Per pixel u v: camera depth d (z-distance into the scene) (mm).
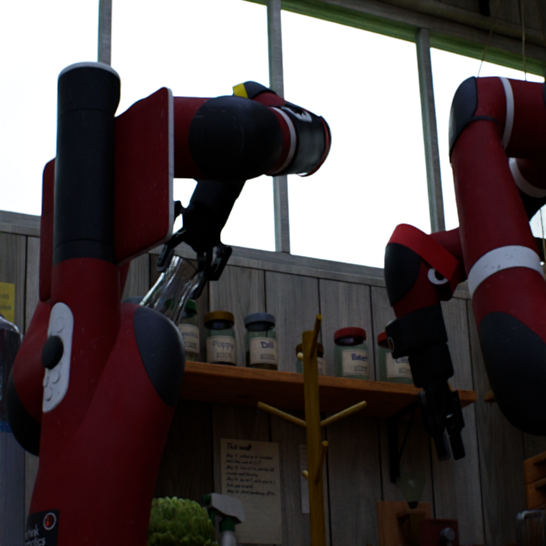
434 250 2145
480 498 2857
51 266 1492
